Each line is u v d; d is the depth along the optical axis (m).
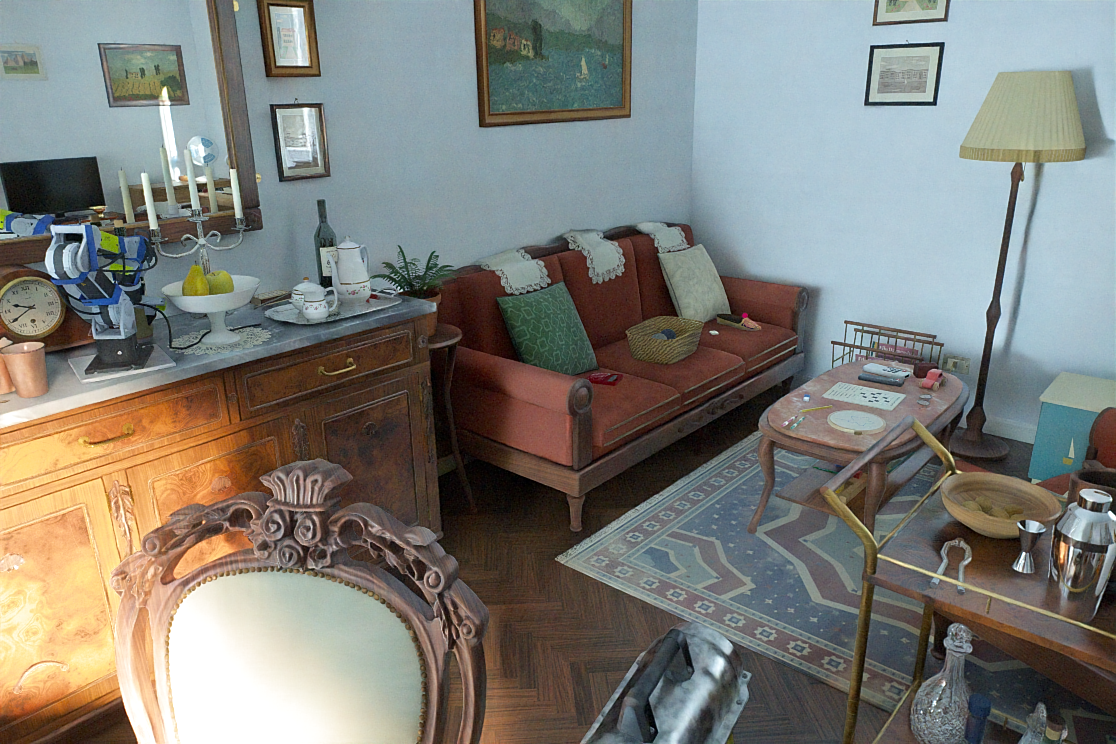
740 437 3.850
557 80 3.567
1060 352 3.565
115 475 1.988
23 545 1.861
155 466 2.059
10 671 1.896
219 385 2.143
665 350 3.461
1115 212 3.304
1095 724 2.094
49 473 1.870
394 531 1.071
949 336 3.852
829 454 2.654
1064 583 1.229
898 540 1.473
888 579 1.358
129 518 2.030
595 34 3.689
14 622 1.881
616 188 4.047
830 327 4.228
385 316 2.468
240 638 1.118
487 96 3.274
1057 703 2.167
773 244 4.316
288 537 1.098
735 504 3.224
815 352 4.319
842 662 2.335
